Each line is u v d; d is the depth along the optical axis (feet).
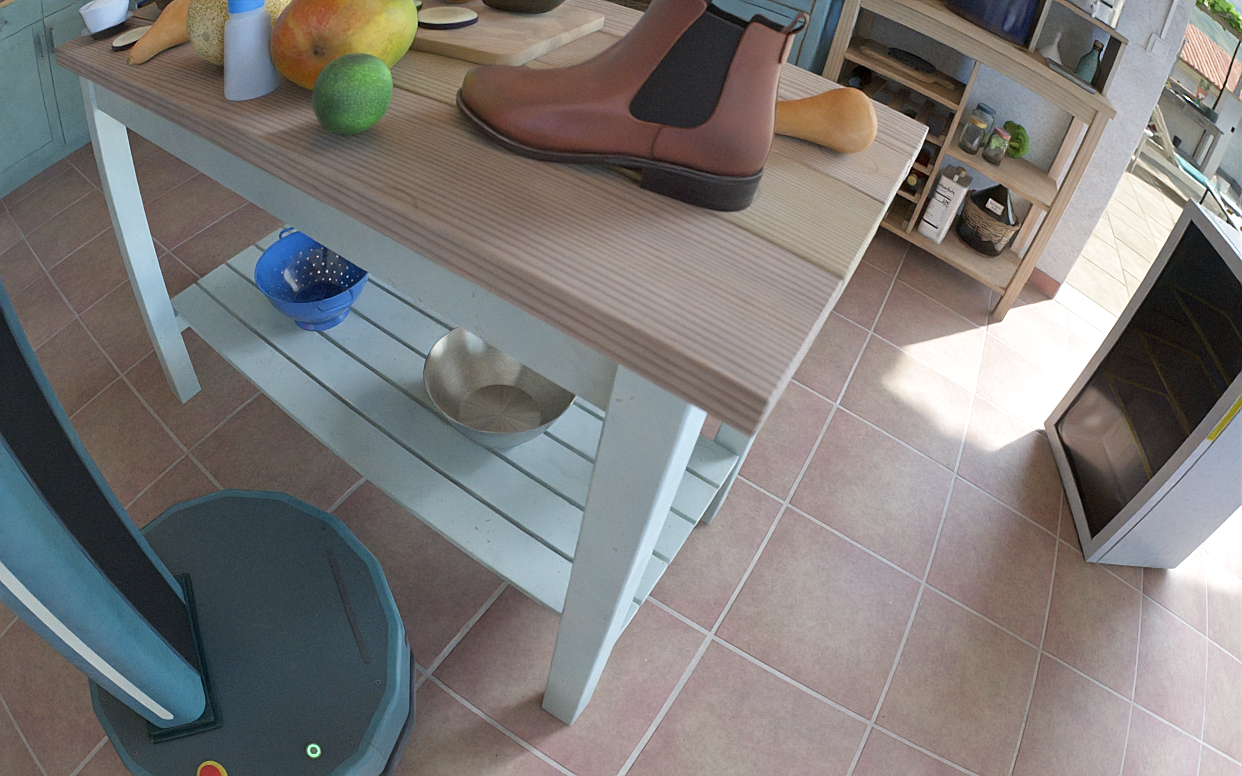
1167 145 13.493
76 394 4.132
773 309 1.390
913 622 4.070
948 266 7.294
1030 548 4.621
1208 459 3.480
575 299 1.318
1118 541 4.313
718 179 1.551
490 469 3.505
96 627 1.531
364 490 4.147
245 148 1.670
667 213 1.577
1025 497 4.988
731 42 1.318
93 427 3.981
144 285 3.513
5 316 1.260
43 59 5.209
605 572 2.083
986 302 6.938
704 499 3.588
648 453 1.625
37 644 2.805
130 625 1.752
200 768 2.113
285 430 4.338
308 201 1.860
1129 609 4.291
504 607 3.788
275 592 2.773
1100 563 4.599
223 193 6.148
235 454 4.124
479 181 1.558
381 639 2.741
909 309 6.492
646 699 3.532
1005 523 4.763
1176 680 3.806
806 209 1.713
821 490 4.731
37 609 1.313
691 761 3.307
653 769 3.252
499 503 3.376
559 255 1.398
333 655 2.639
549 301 1.360
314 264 4.391
